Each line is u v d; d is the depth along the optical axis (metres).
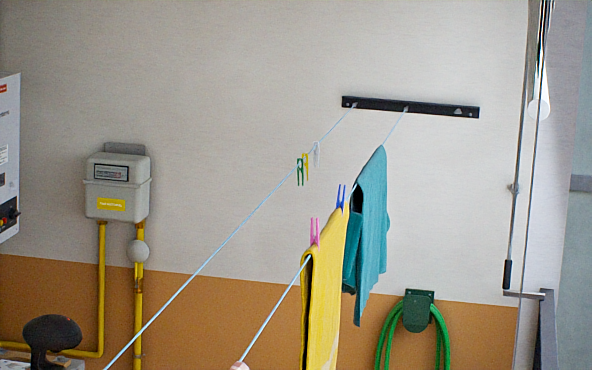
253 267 4.494
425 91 4.264
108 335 4.642
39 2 4.423
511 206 4.296
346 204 2.812
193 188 4.470
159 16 4.362
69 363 3.862
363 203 3.042
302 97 4.338
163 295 4.573
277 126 4.373
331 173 4.376
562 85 4.186
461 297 4.391
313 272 2.402
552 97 4.200
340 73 4.299
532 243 4.313
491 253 4.341
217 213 4.474
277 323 4.522
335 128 4.341
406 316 4.305
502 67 4.204
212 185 4.456
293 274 4.474
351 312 4.468
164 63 4.393
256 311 4.526
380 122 4.311
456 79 4.238
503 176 4.279
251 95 4.366
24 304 4.674
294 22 4.289
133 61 4.410
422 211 4.351
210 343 4.581
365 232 3.079
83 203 4.551
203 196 4.470
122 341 4.638
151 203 4.507
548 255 4.313
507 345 4.399
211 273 4.524
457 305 4.399
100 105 4.464
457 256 4.363
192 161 4.450
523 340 4.389
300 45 4.302
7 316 4.696
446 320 4.417
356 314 3.106
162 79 4.406
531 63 1.955
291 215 4.431
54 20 4.427
